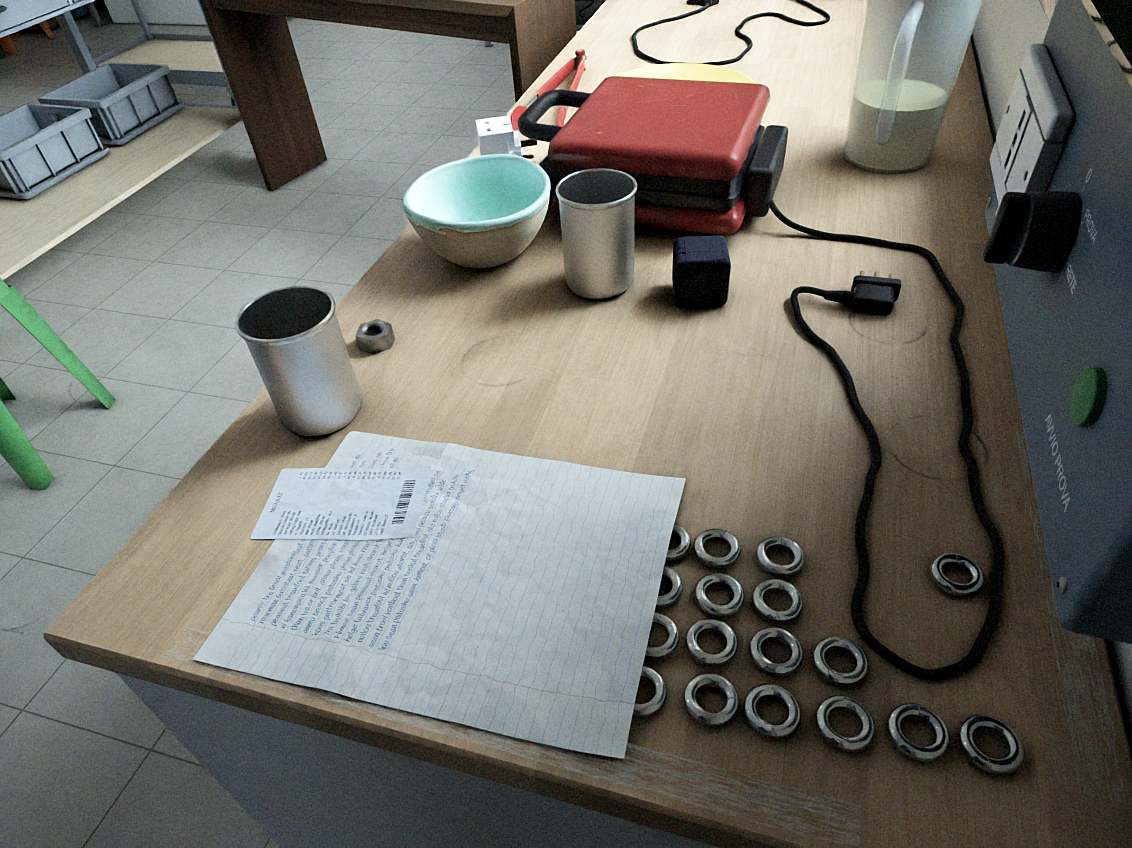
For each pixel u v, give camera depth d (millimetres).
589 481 566
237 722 511
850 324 685
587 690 441
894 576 489
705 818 391
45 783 1353
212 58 3718
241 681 465
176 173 3243
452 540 533
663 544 506
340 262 2612
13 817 1314
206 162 3308
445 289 773
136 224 2919
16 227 2469
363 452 605
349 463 597
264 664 472
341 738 471
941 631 459
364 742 458
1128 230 317
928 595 477
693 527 529
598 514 541
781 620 464
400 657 469
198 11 4835
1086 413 317
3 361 2311
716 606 472
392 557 523
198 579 524
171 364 2244
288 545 540
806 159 932
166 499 582
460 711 440
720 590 490
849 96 1065
